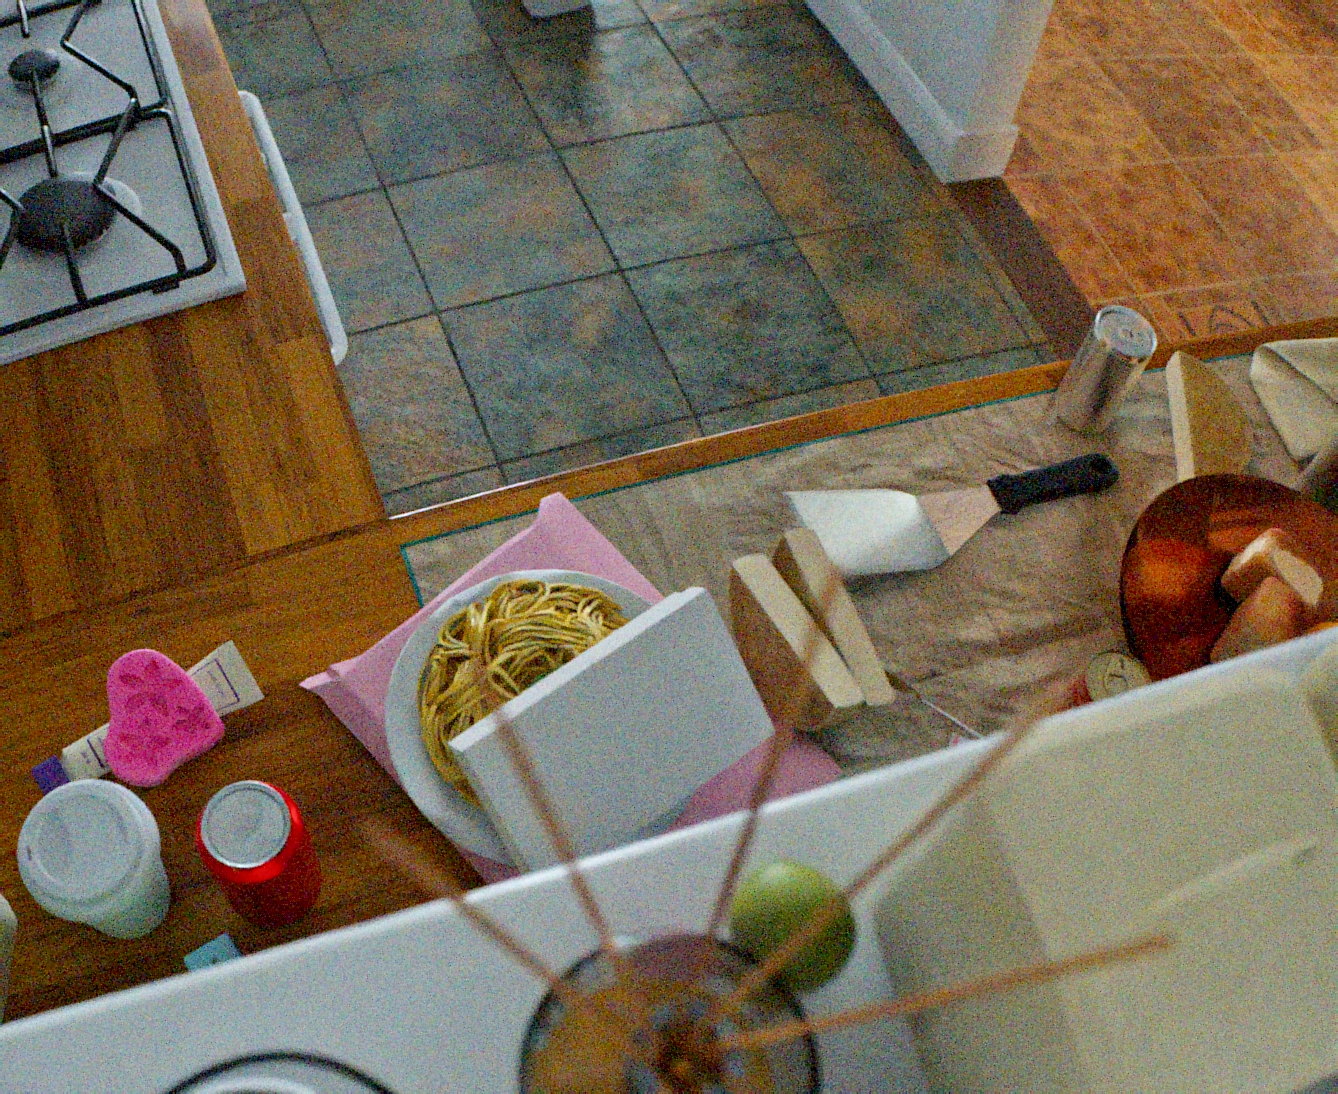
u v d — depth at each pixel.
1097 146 2.254
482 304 2.187
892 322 2.125
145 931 0.913
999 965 0.353
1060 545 0.964
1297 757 0.324
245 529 1.019
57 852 0.818
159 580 1.010
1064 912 0.318
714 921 0.326
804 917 0.415
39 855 0.818
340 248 2.254
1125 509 0.971
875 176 2.242
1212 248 2.156
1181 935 0.311
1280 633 0.837
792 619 0.884
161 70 1.198
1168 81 2.322
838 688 0.853
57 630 1.003
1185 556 0.929
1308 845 0.289
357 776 0.946
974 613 0.950
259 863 0.801
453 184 2.288
